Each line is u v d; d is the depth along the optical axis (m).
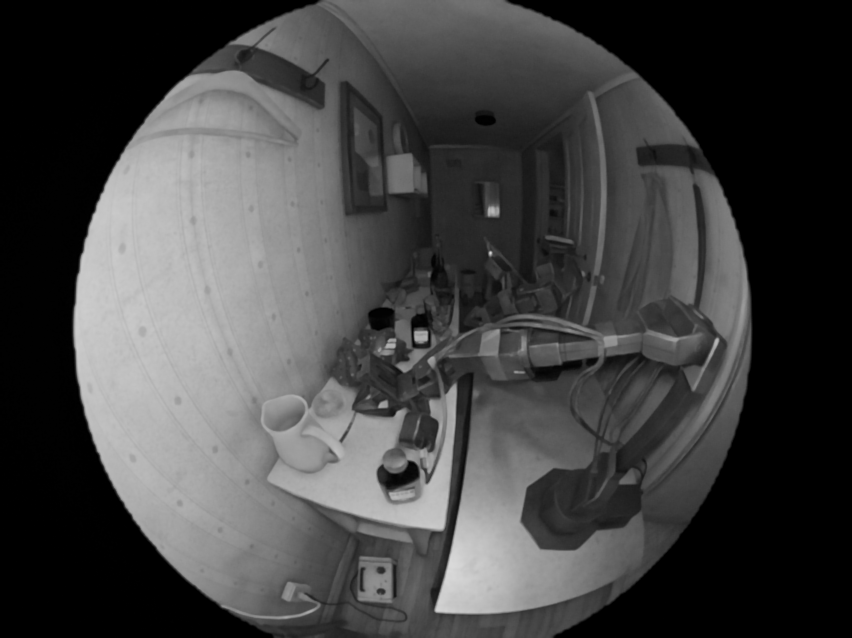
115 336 0.095
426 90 1.038
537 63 0.483
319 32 0.198
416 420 0.271
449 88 0.994
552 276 0.392
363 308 0.901
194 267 0.223
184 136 0.117
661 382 0.560
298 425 0.308
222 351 0.290
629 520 0.205
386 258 1.156
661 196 0.427
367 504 0.316
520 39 0.311
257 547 0.250
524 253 2.858
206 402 0.248
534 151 1.892
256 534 0.266
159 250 0.156
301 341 0.518
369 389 0.372
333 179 0.573
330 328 0.656
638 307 0.654
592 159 0.756
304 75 0.269
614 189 0.800
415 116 1.510
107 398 0.066
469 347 0.291
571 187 1.208
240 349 0.331
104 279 0.067
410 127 1.467
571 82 0.538
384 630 0.297
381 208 0.945
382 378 0.323
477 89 0.966
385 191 0.975
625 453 0.204
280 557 0.300
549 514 0.284
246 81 0.140
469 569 0.245
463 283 3.171
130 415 0.104
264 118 0.257
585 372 0.208
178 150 0.122
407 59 0.642
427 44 0.494
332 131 0.501
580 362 0.712
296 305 0.493
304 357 0.531
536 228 2.261
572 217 1.278
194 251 0.218
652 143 0.340
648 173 0.425
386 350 0.645
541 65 0.489
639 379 0.723
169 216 0.157
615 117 0.495
